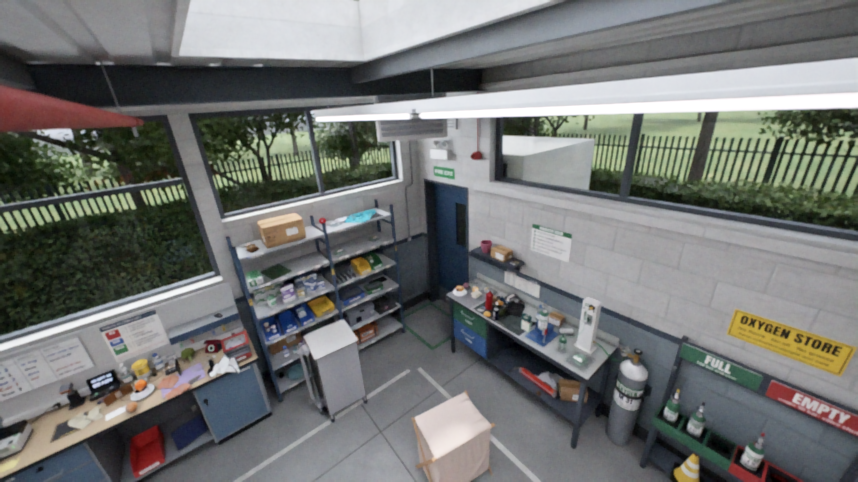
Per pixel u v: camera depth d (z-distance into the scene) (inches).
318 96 88.78
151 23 41.67
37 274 214.02
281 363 138.72
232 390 120.89
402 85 106.83
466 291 150.79
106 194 105.56
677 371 99.45
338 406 131.29
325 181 319.00
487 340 138.04
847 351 70.60
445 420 103.30
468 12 52.06
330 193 153.96
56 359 103.99
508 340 149.07
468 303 143.06
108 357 112.55
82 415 101.97
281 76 84.01
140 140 253.40
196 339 128.73
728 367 86.93
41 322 222.24
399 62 73.75
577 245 115.20
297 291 137.80
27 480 90.65
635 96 39.02
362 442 122.43
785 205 189.59
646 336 104.70
